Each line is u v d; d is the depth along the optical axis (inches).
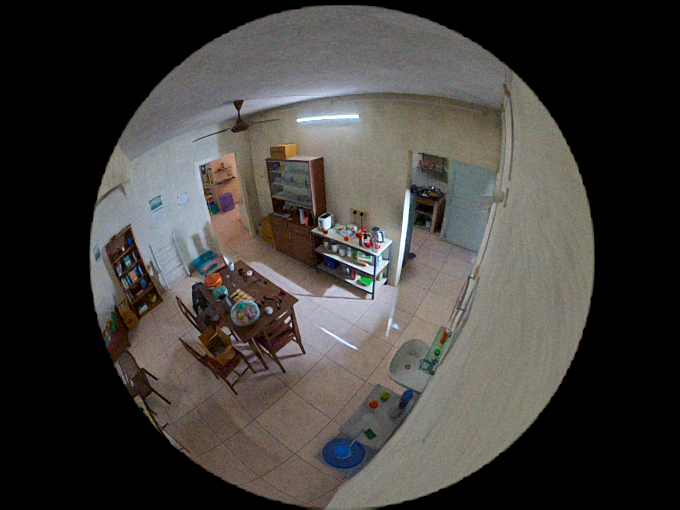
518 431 1.97
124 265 96.85
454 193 155.21
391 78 47.94
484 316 19.24
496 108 51.68
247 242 192.41
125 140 23.16
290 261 166.16
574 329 2.14
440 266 154.35
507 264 16.28
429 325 112.70
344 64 34.56
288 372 93.45
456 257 162.50
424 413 22.41
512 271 13.30
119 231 87.16
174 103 27.29
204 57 11.90
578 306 2.32
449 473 3.34
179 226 136.44
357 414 51.05
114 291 88.13
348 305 128.76
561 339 2.79
